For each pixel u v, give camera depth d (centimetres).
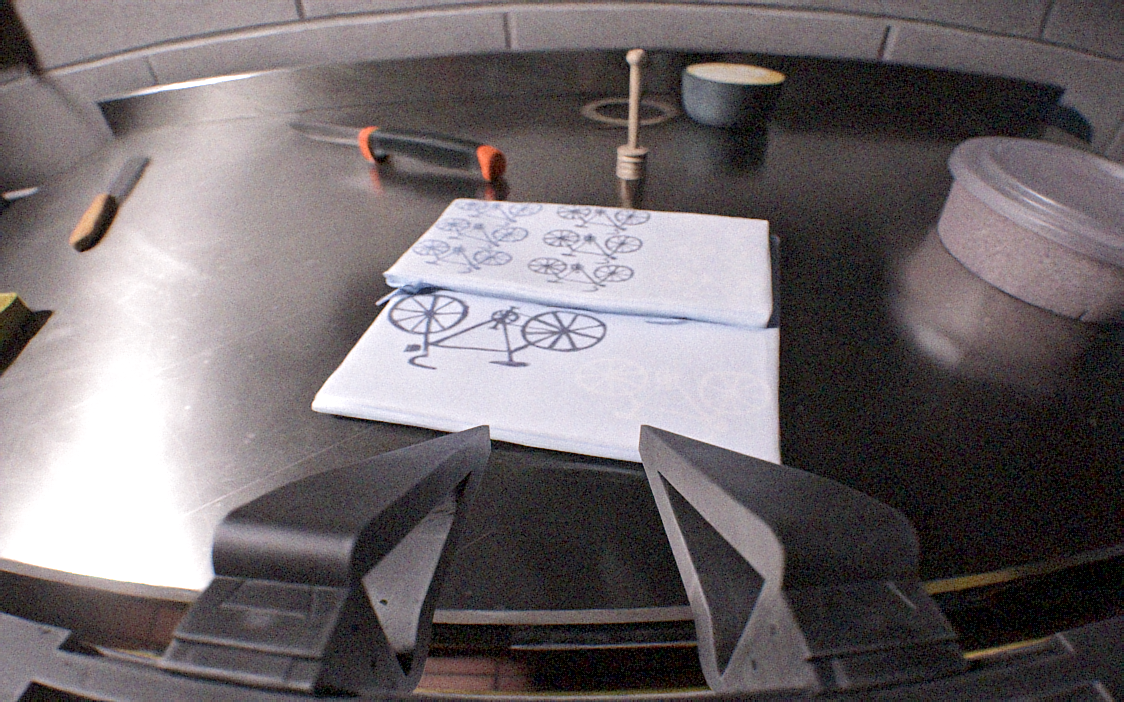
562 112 51.0
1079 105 56.0
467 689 78.6
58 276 32.1
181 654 5.1
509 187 38.4
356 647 6.4
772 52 51.4
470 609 16.4
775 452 19.5
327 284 30.0
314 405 22.1
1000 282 28.3
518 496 19.7
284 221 35.8
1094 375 23.1
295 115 54.7
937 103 54.5
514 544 18.2
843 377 23.8
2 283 31.9
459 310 26.8
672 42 53.7
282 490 8.0
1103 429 20.5
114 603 86.7
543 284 27.1
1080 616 78.7
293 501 7.6
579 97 54.9
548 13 51.0
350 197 38.1
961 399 22.5
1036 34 48.7
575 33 52.9
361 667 6.4
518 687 79.0
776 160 41.8
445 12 50.5
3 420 22.2
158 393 23.7
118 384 24.2
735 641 8.7
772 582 6.6
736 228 30.6
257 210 37.4
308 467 20.7
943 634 5.4
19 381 24.3
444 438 12.3
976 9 47.4
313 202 37.8
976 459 19.9
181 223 36.6
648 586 16.9
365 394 22.2
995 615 82.2
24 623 5.1
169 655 5.1
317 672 5.2
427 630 9.4
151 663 5.2
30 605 83.5
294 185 40.3
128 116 53.8
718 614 9.0
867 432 21.4
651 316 26.2
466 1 49.6
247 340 26.5
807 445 21.0
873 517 6.9
